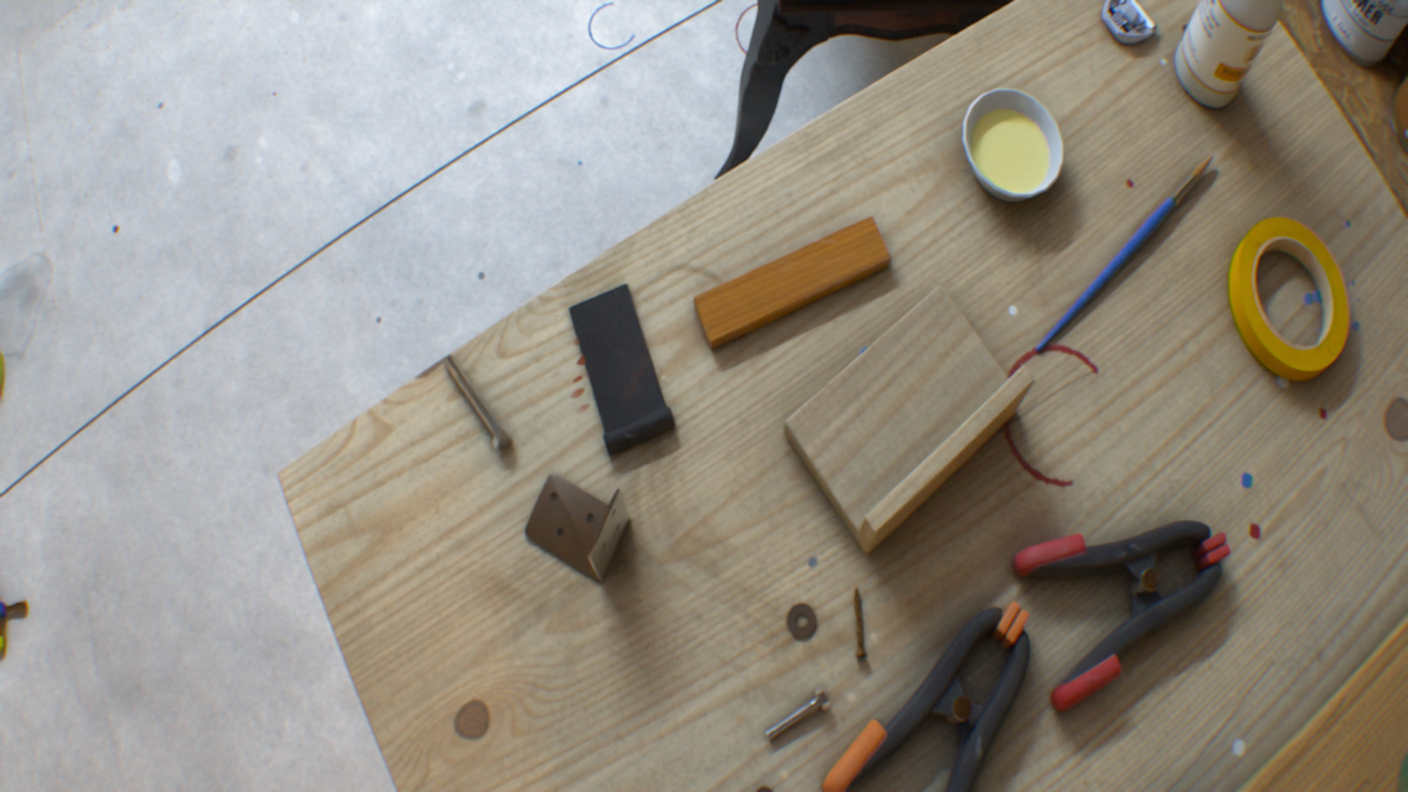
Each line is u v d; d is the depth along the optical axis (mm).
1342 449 687
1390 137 1554
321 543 687
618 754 642
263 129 1736
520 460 702
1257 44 700
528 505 693
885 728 624
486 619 670
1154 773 625
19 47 1844
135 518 1524
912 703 627
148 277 1655
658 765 640
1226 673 642
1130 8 784
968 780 610
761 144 1692
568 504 689
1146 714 637
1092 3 809
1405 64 1605
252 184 1702
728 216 753
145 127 1753
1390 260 734
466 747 645
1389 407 695
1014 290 731
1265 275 731
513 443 706
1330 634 645
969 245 742
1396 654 619
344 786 1398
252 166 1713
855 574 674
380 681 658
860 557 677
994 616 640
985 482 689
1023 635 638
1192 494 682
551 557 682
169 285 1649
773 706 649
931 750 637
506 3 1795
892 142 769
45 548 1509
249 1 1829
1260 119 774
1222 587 661
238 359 1603
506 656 662
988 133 756
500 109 1726
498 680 658
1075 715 640
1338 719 608
